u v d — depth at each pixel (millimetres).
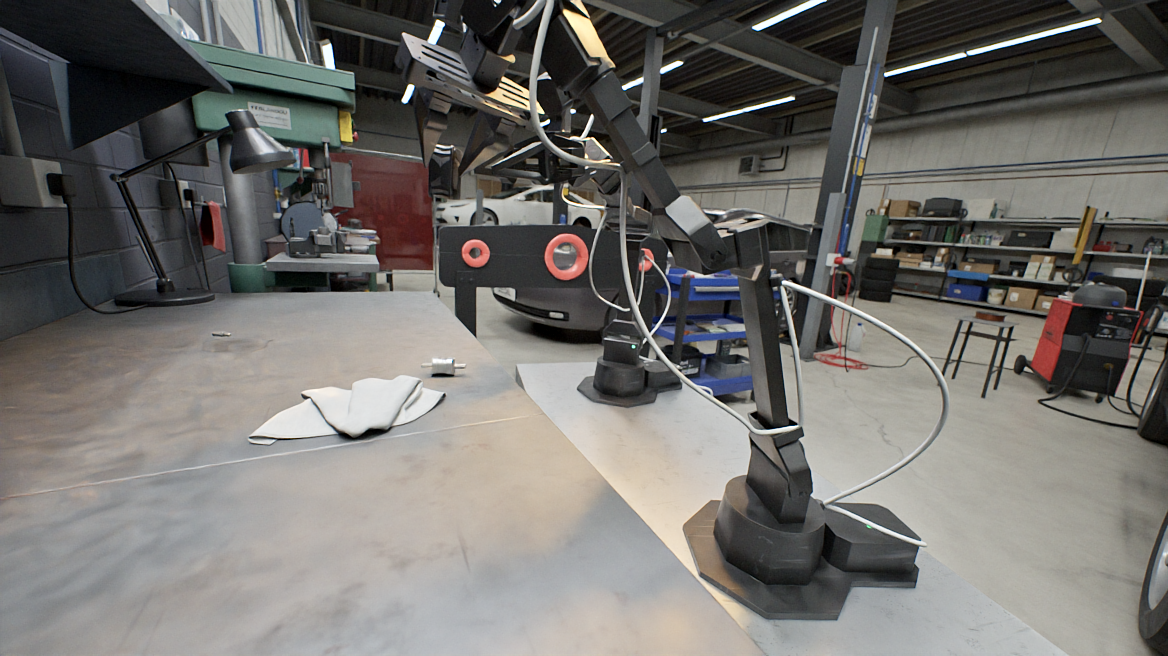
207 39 1890
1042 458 2548
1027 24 7422
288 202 3565
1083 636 1359
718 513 586
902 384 3737
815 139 12352
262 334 823
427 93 421
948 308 9001
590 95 400
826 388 3488
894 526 574
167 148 1216
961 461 2436
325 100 1349
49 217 867
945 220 10305
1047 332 3929
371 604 278
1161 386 2735
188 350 709
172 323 851
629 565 326
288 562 306
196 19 1812
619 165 447
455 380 665
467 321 2032
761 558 518
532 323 4957
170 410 508
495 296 4583
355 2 8487
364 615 270
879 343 5258
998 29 7330
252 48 2867
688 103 12303
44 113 873
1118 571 1659
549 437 511
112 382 571
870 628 481
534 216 11152
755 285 462
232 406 529
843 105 4319
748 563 530
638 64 10044
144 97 966
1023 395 3684
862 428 2776
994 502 2056
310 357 719
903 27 7833
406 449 462
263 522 342
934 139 10506
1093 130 8263
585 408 1001
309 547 321
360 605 277
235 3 2493
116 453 418
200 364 654
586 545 343
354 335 861
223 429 475
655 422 955
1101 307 3469
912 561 549
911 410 3149
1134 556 1751
